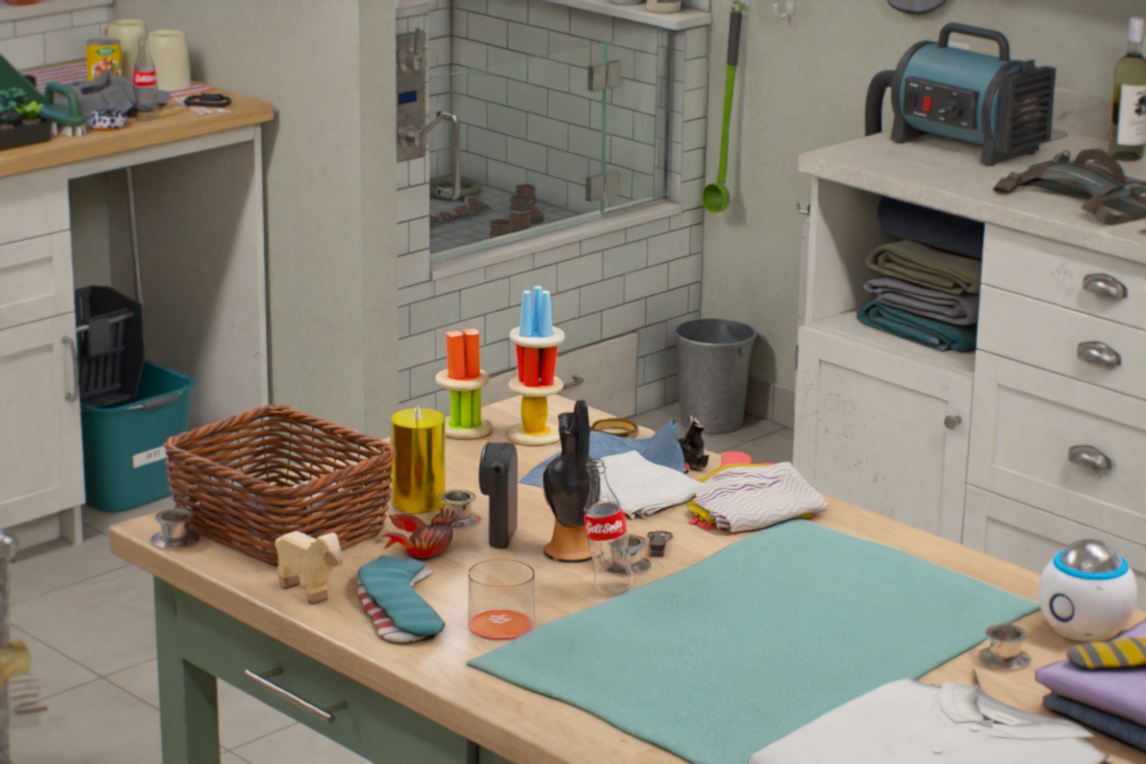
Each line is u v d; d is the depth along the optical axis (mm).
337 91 5460
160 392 5907
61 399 5427
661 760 2843
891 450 5333
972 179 5124
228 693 4932
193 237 5900
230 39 5692
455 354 3731
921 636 3140
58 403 5424
